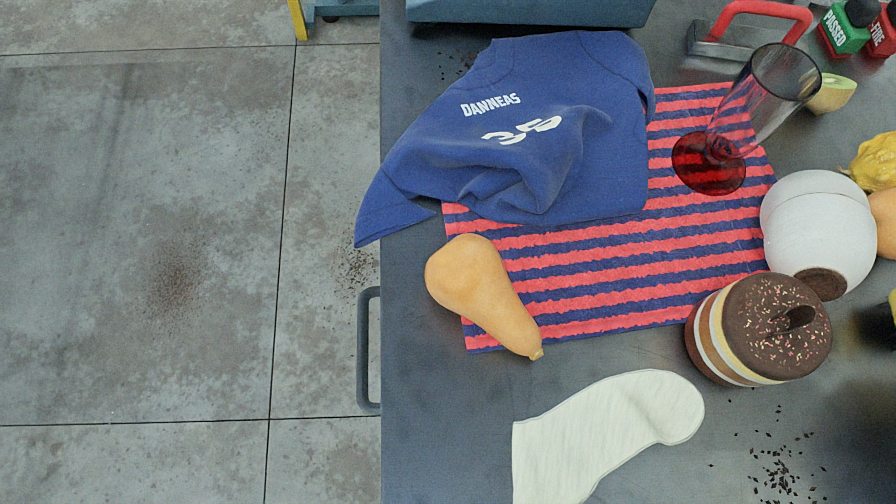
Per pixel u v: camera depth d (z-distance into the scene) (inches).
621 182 21.52
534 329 18.62
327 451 48.66
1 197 57.64
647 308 20.17
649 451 18.44
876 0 23.11
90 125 61.26
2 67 64.24
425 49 24.83
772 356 16.68
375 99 63.18
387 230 21.22
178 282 54.39
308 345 52.24
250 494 47.20
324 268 55.23
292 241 56.28
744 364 16.90
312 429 49.35
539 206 20.06
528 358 19.58
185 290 54.09
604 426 18.57
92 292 53.83
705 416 18.90
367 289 23.56
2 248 55.42
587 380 19.32
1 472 47.35
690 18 25.88
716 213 21.74
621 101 23.10
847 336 20.07
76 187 58.24
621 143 22.43
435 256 18.51
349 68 64.83
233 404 50.05
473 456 18.30
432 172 21.74
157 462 48.01
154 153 59.99
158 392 50.31
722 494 17.95
